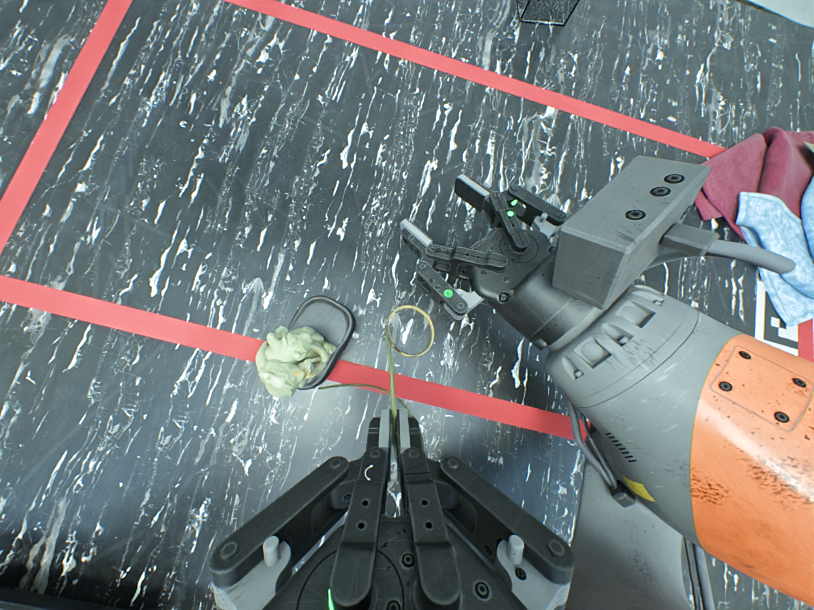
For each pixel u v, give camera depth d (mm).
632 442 182
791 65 491
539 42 443
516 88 425
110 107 358
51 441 298
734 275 415
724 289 409
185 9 389
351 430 329
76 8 373
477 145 404
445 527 101
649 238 129
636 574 189
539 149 413
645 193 134
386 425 165
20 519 285
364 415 333
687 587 341
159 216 344
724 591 345
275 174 367
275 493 312
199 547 297
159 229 341
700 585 216
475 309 367
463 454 338
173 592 289
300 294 347
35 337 311
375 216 372
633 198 135
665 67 461
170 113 365
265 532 103
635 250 124
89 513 292
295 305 344
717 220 426
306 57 397
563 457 350
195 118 367
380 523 108
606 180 417
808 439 136
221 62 383
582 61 446
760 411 145
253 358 330
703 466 155
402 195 380
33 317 313
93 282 325
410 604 84
